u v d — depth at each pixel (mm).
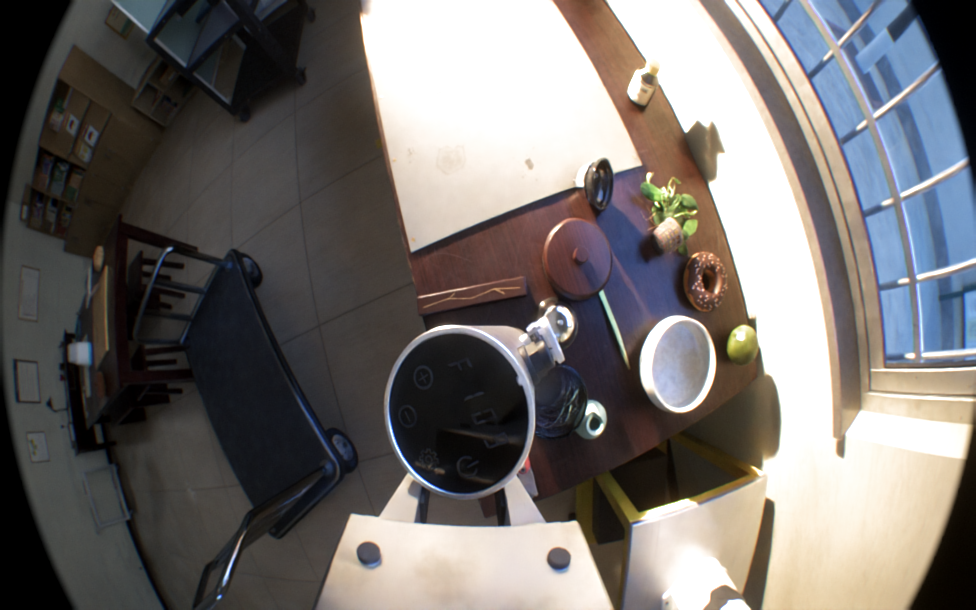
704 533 466
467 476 112
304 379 1354
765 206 409
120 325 760
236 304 1105
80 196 963
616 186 568
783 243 385
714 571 416
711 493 500
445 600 51
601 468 528
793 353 403
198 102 1649
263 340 1079
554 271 524
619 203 565
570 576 58
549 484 533
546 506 1235
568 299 558
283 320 1386
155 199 1611
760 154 379
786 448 433
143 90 1194
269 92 1539
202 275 1465
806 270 339
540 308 549
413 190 591
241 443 1054
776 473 467
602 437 533
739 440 628
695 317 537
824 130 254
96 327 685
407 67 620
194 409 1401
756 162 396
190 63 868
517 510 106
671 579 462
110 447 1506
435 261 580
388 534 67
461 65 609
